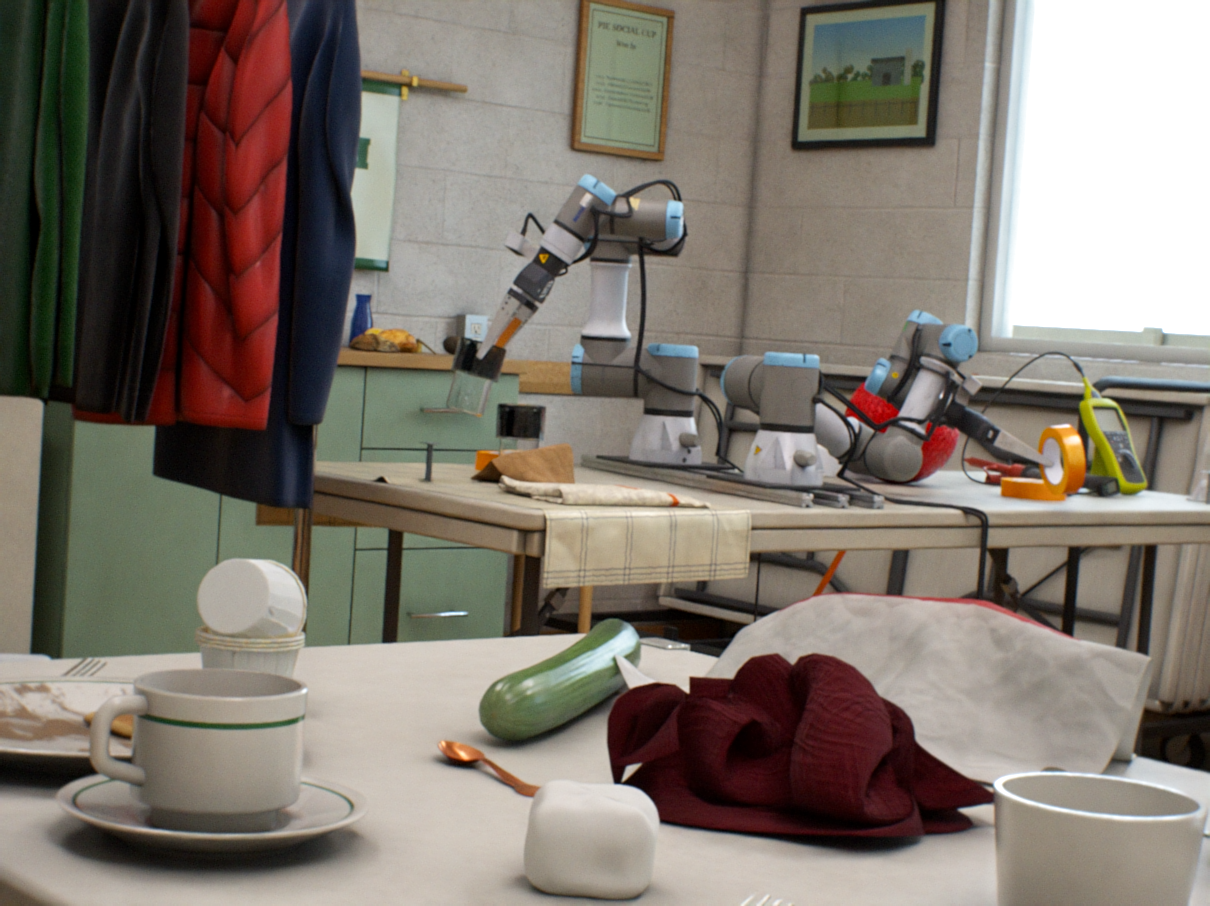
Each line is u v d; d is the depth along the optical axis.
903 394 3.684
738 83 6.601
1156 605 5.147
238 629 1.341
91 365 2.876
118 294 2.831
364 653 1.608
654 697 1.165
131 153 2.811
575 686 1.346
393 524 3.187
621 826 0.953
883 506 3.385
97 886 0.926
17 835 1.003
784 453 3.443
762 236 6.634
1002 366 5.898
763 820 1.124
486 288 6.067
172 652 4.893
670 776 1.180
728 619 6.199
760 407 3.490
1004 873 0.940
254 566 1.352
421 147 5.889
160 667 1.487
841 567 5.940
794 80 6.538
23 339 2.758
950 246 6.049
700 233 6.555
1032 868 0.922
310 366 2.996
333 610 5.156
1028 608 4.191
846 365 6.351
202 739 0.981
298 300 2.982
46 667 1.457
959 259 6.023
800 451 3.438
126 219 2.818
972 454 5.644
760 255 6.639
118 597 4.796
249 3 2.887
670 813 1.126
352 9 2.964
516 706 1.280
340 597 5.166
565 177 6.211
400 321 5.894
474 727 1.345
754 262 6.659
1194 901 1.028
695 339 6.578
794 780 1.105
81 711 1.274
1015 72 5.978
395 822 1.079
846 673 1.145
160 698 0.986
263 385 2.925
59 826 1.025
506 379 5.424
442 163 5.937
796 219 6.521
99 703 1.286
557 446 3.401
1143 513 3.797
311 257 2.970
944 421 3.679
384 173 5.776
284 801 1.005
